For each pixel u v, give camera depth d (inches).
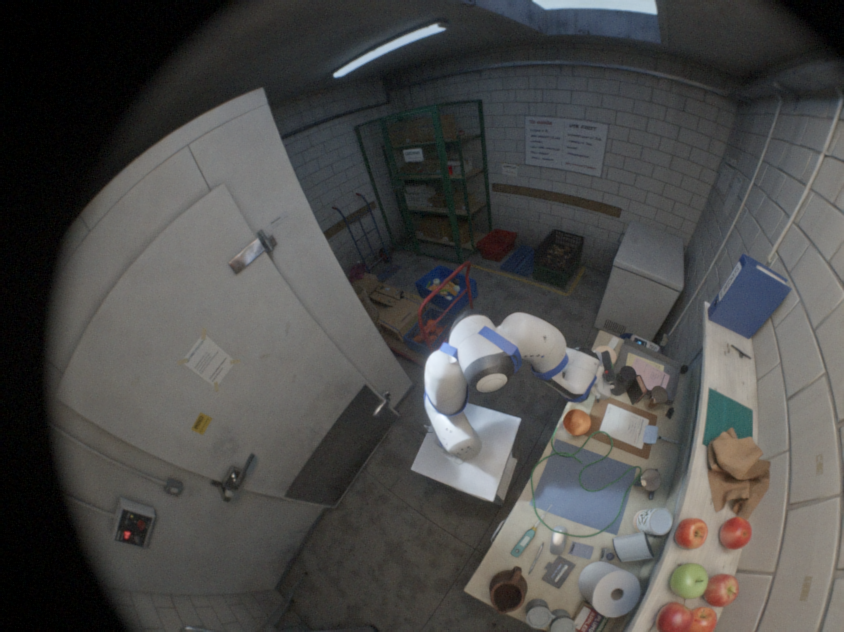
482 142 89.96
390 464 73.06
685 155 58.47
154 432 15.19
